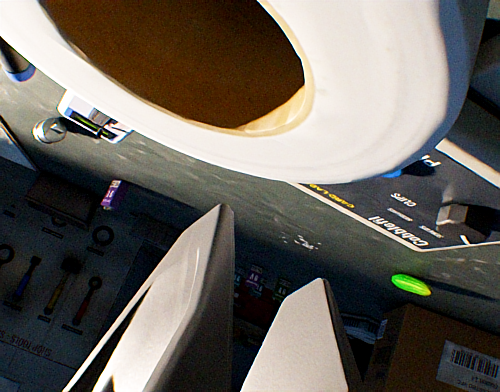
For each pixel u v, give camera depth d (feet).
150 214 2.887
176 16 0.571
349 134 0.446
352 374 0.303
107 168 2.265
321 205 1.661
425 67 0.330
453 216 0.888
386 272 2.141
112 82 0.530
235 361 9.687
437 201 0.926
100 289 8.876
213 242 0.266
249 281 3.083
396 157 0.458
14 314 8.274
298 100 0.473
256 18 0.593
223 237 0.273
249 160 0.595
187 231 0.308
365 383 2.796
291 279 3.147
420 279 2.045
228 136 0.547
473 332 2.435
